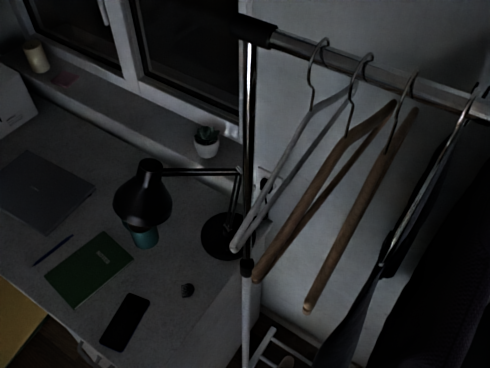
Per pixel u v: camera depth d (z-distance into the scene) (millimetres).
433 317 514
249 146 692
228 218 1264
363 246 1210
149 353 1097
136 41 1405
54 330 1884
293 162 1144
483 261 463
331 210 1186
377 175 542
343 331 500
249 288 1081
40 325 1688
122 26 1342
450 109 450
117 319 1145
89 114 1650
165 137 1449
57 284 1208
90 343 1113
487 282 456
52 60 1735
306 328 1801
